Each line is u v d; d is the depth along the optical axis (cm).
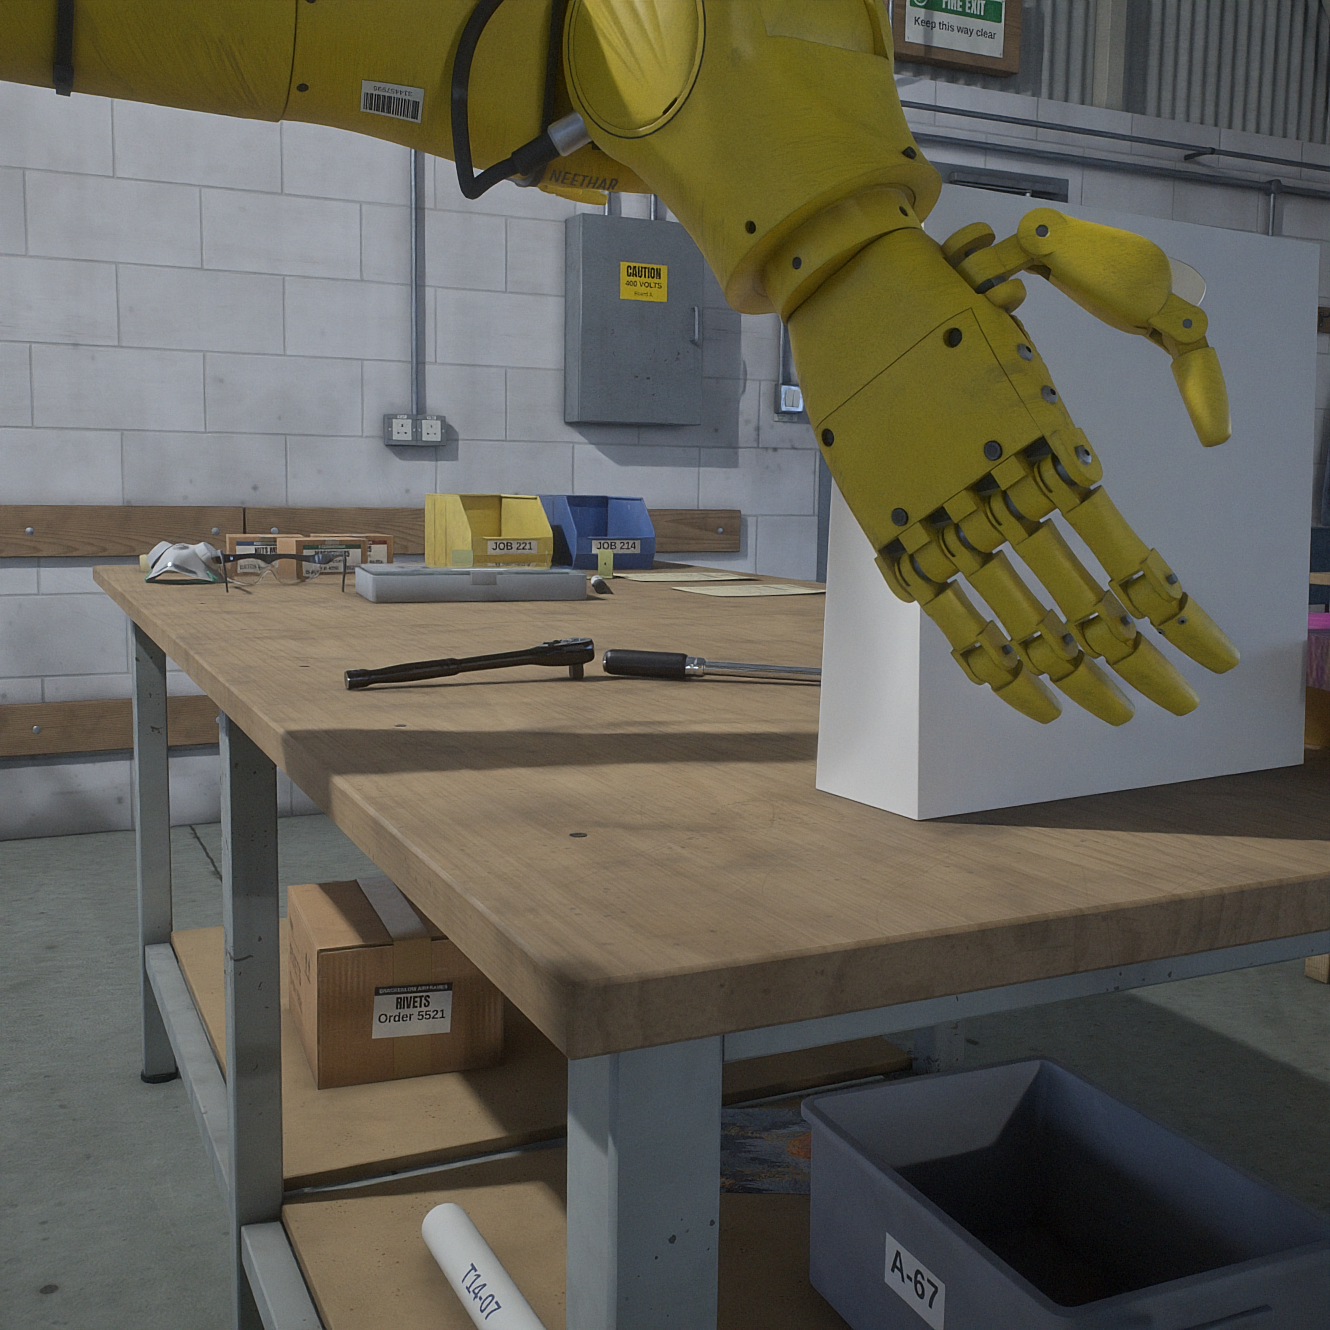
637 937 51.0
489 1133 169.8
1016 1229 149.1
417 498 439.9
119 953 308.9
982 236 44.7
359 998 181.4
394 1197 154.4
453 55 48.1
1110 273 43.6
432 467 440.9
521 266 446.1
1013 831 67.5
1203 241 77.2
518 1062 190.5
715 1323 59.8
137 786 237.5
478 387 444.4
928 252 44.7
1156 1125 133.8
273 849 148.8
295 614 164.6
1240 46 576.5
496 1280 130.1
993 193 69.0
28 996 282.8
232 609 169.3
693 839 65.0
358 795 72.7
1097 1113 141.3
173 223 401.2
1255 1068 257.8
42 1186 208.2
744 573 249.9
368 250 425.3
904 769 70.3
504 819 68.2
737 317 480.4
